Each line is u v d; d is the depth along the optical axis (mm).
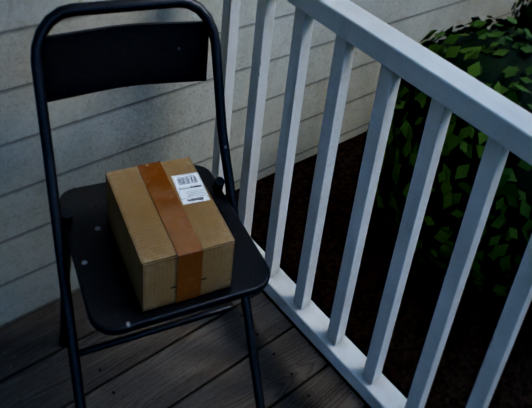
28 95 1473
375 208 2156
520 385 1693
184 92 1790
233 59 1658
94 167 1693
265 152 2147
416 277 1939
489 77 1646
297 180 2208
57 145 1586
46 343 1693
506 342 1198
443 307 1297
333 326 1591
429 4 2417
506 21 1788
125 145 1731
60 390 1597
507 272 1651
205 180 1499
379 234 2061
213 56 1423
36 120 1515
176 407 1610
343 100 1393
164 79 1442
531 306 1918
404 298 1868
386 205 1997
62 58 1301
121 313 1180
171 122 1806
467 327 1819
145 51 1392
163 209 1241
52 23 1254
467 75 1160
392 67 1215
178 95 1780
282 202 1634
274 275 1759
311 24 1410
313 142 2306
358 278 1901
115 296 1207
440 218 1681
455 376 1685
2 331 1700
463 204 1627
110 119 1660
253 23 1850
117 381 1640
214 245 1192
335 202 2149
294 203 2114
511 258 1652
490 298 1918
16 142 1505
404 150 1702
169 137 1826
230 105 1725
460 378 1683
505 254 1645
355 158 2354
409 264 1372
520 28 1867
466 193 1617
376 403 1515
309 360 1775
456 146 1619
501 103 1100
